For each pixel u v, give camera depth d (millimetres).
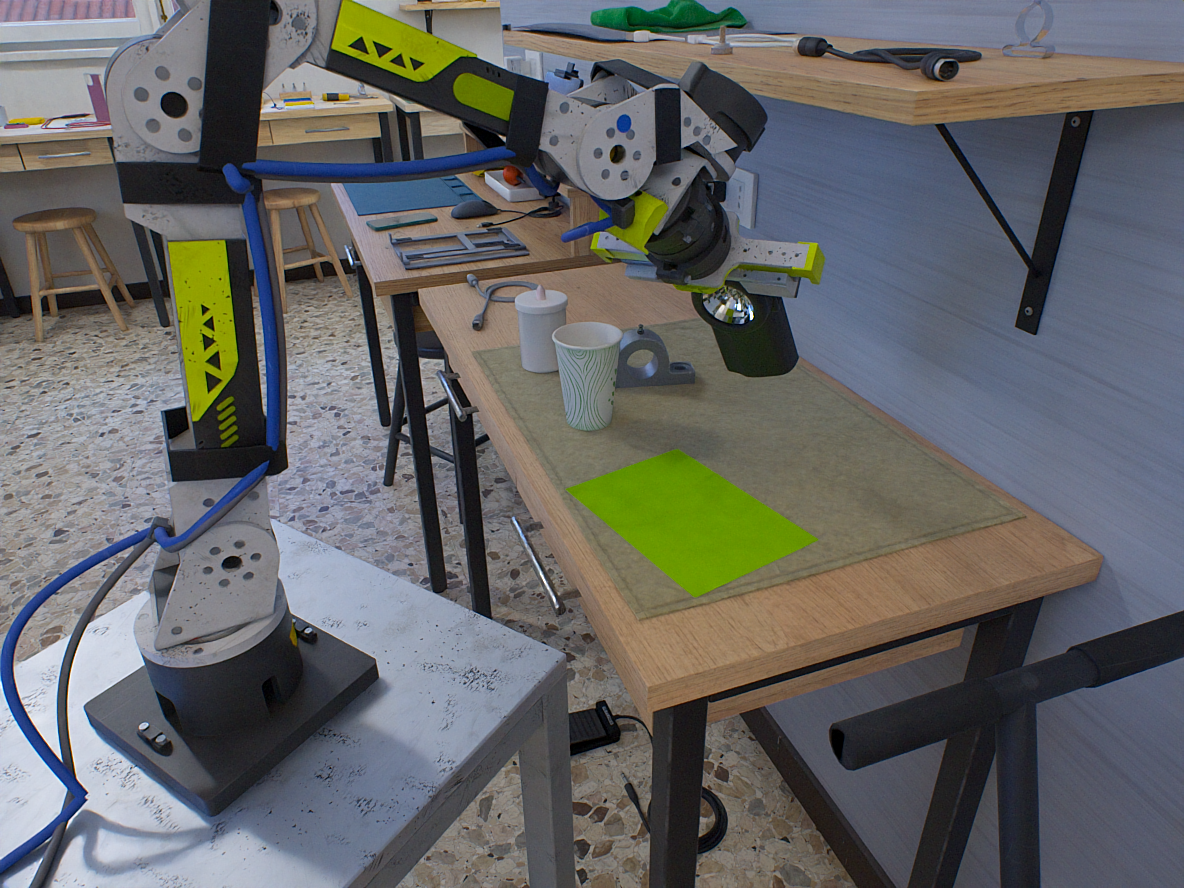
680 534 782
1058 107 532
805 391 1048
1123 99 546
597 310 1332
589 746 1474
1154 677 720
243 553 509
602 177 514
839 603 696
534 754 649
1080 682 547
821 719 1284
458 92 453
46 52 3210
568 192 1534
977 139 797
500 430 981
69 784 502
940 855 946
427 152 3878
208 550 497
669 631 671
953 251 852
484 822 1360
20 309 3597
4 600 1891
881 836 1181
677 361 1140
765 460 900
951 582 716
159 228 418
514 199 2004
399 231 1794
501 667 612
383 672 610
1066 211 716
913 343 933
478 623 655
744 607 694
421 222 1842
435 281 1526
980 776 890
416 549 2026
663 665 638
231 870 475
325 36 416
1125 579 730
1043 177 735
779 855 1296
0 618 1837
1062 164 710
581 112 495
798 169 1081
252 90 404
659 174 561
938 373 904
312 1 403
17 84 3253
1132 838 772
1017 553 750
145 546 537
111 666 623
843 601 698
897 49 710
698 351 1169
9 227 3458
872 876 1201
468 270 1538
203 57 392
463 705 581
